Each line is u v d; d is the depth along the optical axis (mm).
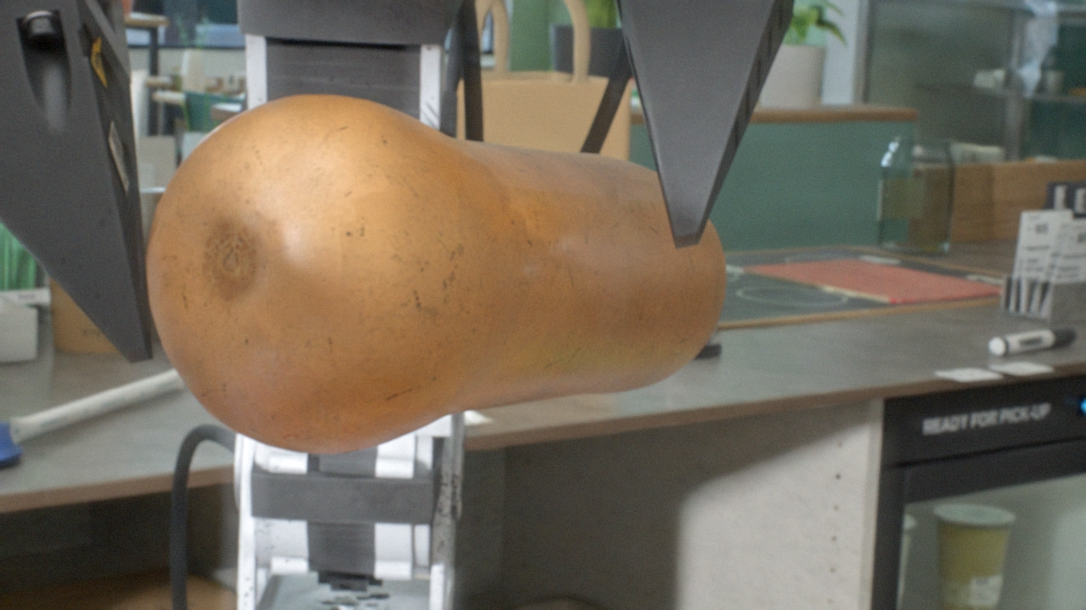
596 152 751
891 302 2343
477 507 2500
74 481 1405
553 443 2439
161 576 1949
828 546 2084
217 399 323
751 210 4270
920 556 2747
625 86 735
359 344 310
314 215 309
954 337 2150
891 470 2075
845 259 2694
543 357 352
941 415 2108
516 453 2499
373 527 741
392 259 310
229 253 318
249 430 325
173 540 914
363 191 311
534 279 340
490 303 326
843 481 2062
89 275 353
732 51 352
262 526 743
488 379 341
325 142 315
